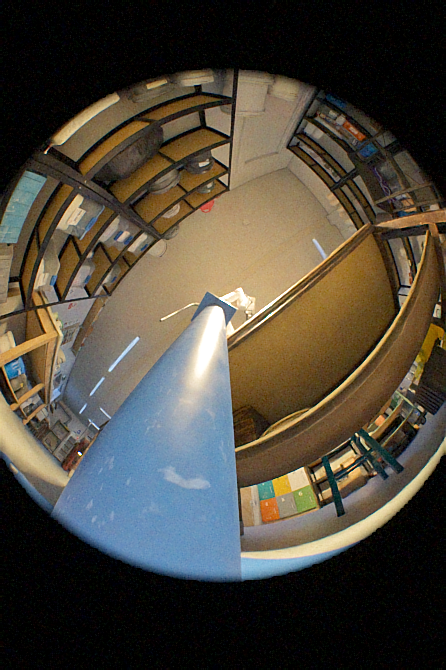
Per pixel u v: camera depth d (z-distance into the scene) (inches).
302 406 37.18
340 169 30.58
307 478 44.47
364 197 33.79
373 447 9.18
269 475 13.67
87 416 138.47
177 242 86.07
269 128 23.07
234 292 50.17
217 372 6.17
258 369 33.43
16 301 15.60
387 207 15.56
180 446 2.29
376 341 31.36
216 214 81.06
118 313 98.10
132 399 3.47
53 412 104.33
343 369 34.12
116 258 45.07
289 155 49.18
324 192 61.36
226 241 86.17
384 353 9.00
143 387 4.06
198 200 52.85
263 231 83.83
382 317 29.84
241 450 12.92
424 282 5.99
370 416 11.25
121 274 61.50
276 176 69.94
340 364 33.62
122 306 96.75
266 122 18.53
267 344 31.84
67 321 61.97
